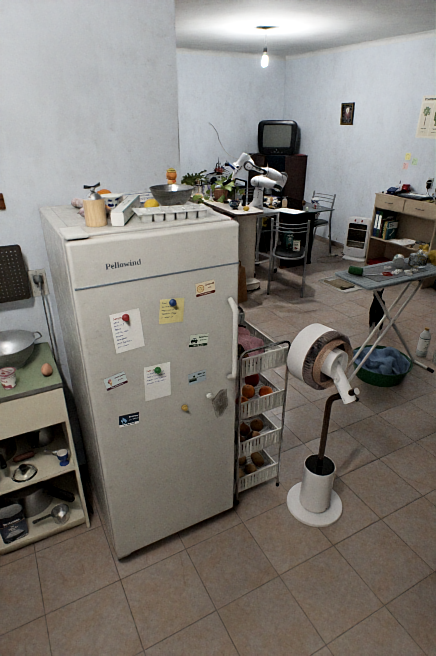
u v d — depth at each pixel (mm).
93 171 1768
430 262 3052
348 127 5812
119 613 1721
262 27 4342
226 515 2143
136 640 1633
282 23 4177
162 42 1696
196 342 1567
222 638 1640
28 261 1790
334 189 6291
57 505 2038
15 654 1589
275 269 5384
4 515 1904
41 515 2046
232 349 1609
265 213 4945
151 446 1669
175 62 1748
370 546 1992
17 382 1668
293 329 3998
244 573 1873
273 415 2856
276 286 4995
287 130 6386
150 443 1661
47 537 2028
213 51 6015
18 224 1715
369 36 4853
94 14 1555
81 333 1344
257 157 6753
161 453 1710
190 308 1495
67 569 1886
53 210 1597
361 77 5452
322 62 5975
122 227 1359
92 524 2093
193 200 5441
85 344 1362
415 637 1646
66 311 1553
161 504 1830
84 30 1560
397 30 4500
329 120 6089
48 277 1855
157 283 1395
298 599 1773
